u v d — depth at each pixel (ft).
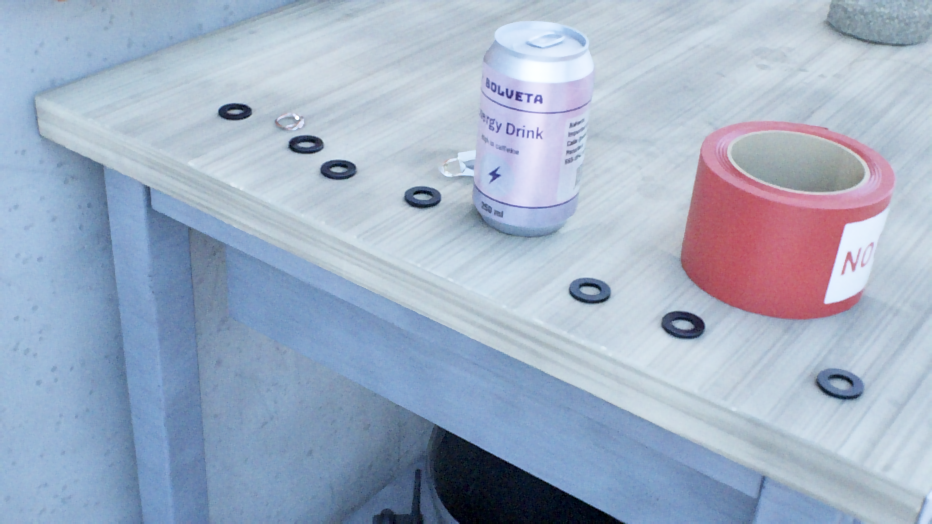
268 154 2.705
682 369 2.112
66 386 3.374
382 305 2.641
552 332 2.208
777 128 2.402
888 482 1.910
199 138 2.752
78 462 3.531
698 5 3.704
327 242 2.480
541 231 2.444
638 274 2.368
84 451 3.534
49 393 3.330
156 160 2.713
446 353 2.879
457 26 3.437
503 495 4.286
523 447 2.855
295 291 3.126
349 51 3.235
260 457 4.299
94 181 3.174
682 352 2.155
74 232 3.184
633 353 2.144
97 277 3.314
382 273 2.418
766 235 2.183
